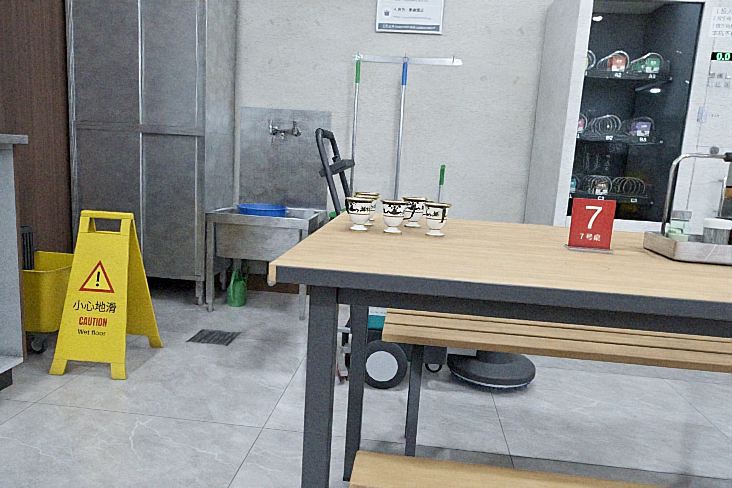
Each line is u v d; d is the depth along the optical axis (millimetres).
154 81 2869
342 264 750
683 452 1760
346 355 2346
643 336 1528
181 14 2797
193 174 2930
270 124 3191
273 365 2263
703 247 935
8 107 2520
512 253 931
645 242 1081
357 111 3200
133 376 2074
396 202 1050
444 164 3197
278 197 3328
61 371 2040
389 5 3075
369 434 1751
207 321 2777
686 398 2187
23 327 1896
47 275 2153
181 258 3016
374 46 3129
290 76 3208
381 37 3117
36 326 2200
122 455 1550
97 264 2078
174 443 1628
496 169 3170
